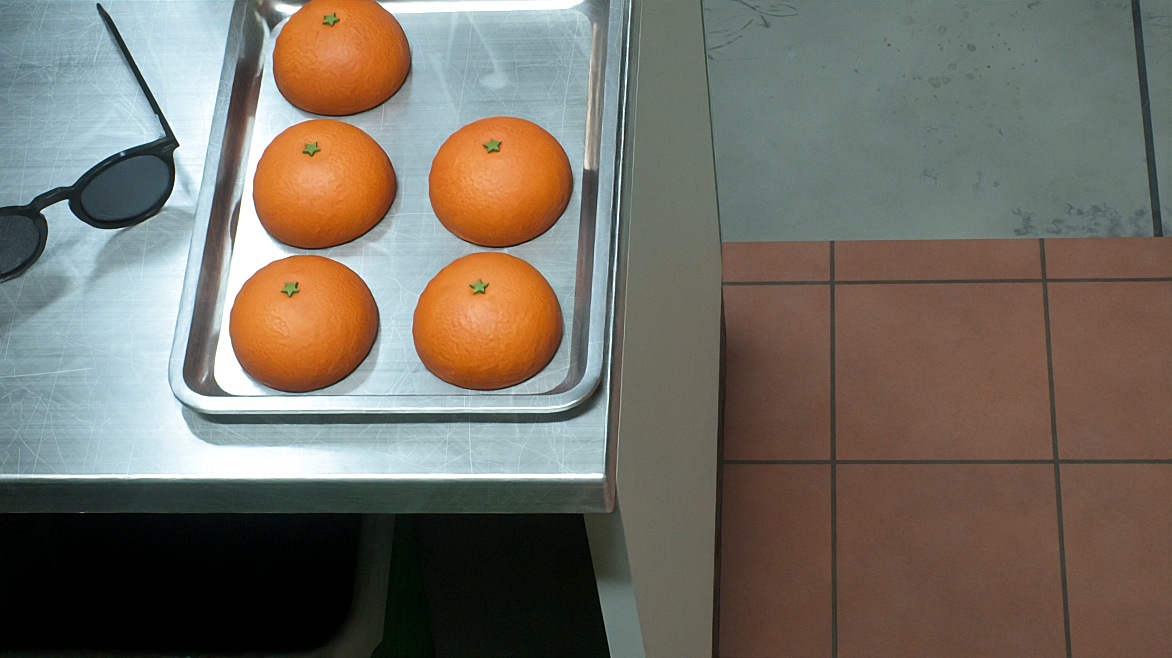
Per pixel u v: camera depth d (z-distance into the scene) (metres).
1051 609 2.067
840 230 2.314
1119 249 2.270
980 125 2.369
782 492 2.158
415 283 1.190
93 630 1.876
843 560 2.113
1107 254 2.268
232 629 1.992
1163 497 2.117
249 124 1.257
